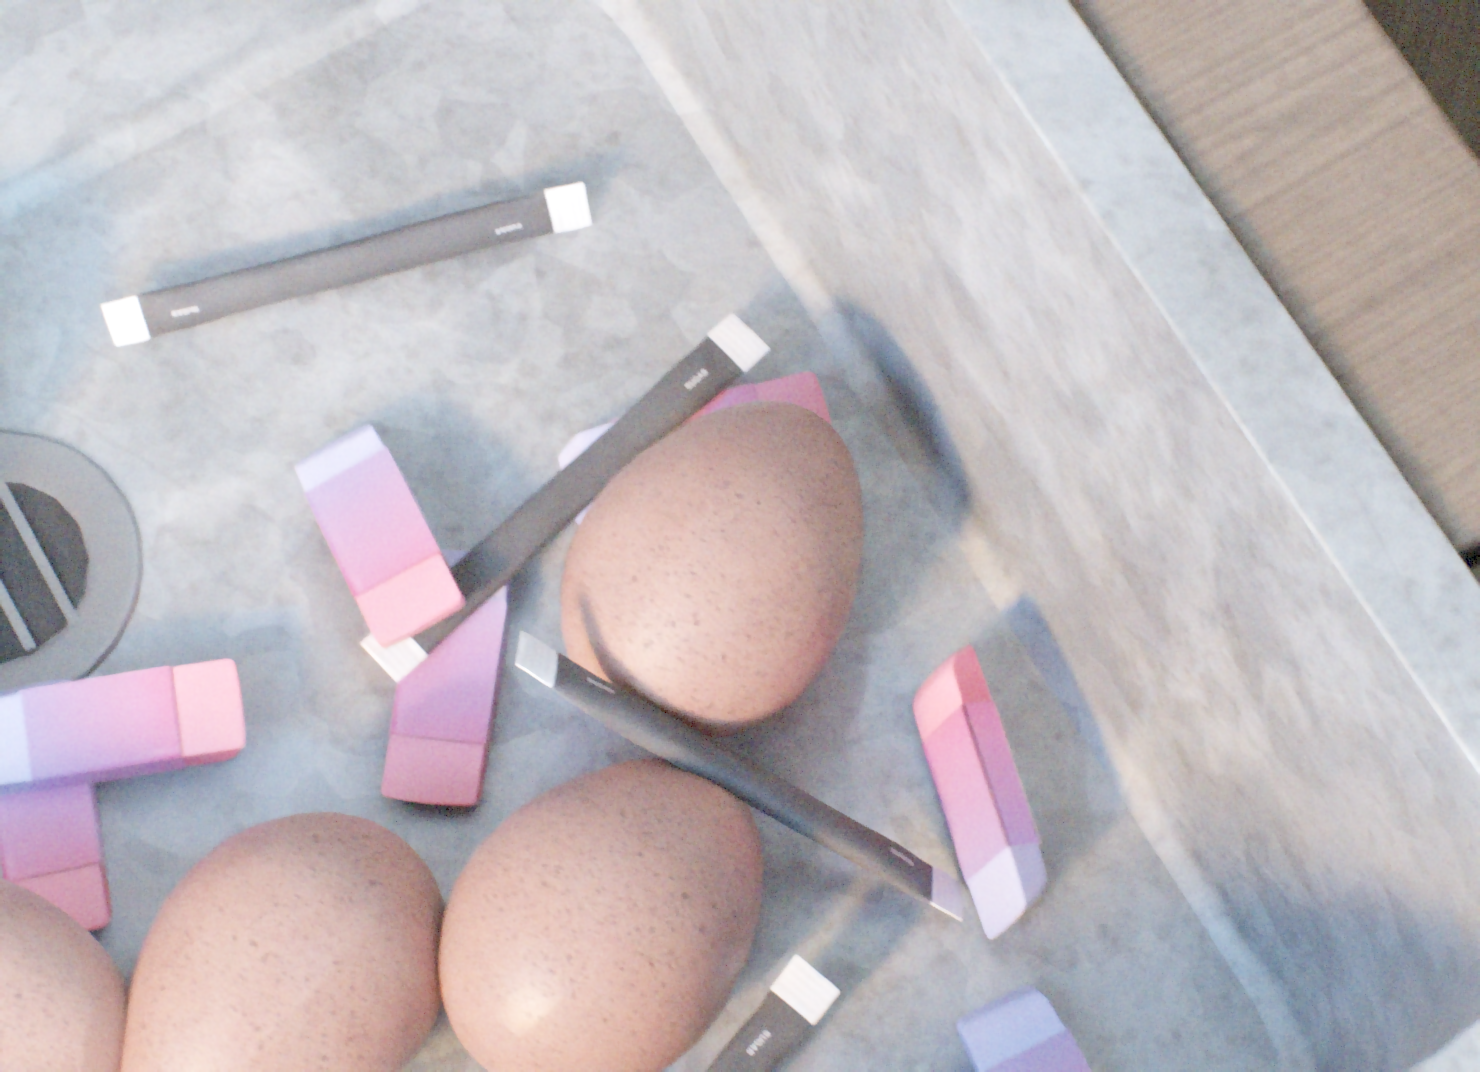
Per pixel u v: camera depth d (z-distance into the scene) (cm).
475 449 83.8
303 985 73.6
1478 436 65.2
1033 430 75.8
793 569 76.8
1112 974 78.7
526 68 87.3
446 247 84.9
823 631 77.7
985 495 80.9
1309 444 64.9
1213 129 67.6
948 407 80.4
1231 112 67.7
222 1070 73.4
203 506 83.6
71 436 84.3
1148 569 73.3
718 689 76.7
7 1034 73.5
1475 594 63.8
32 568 83.1
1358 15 68.3
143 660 82.3
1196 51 68.2
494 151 86.5
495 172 86.3
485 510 83.2
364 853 75.4
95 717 80.2
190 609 82.7
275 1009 73.5
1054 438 74.8
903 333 80.8
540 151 86.4
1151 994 78.5
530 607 82.3
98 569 83.0
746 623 76.3
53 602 82.8
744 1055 76.7
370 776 81.0
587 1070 74.2
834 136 78.7
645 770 76.4
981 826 78.4
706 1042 78.5
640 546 76.6
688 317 84.7
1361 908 71.3
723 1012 78.7
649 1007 73.9
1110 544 74.7
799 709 81.1
